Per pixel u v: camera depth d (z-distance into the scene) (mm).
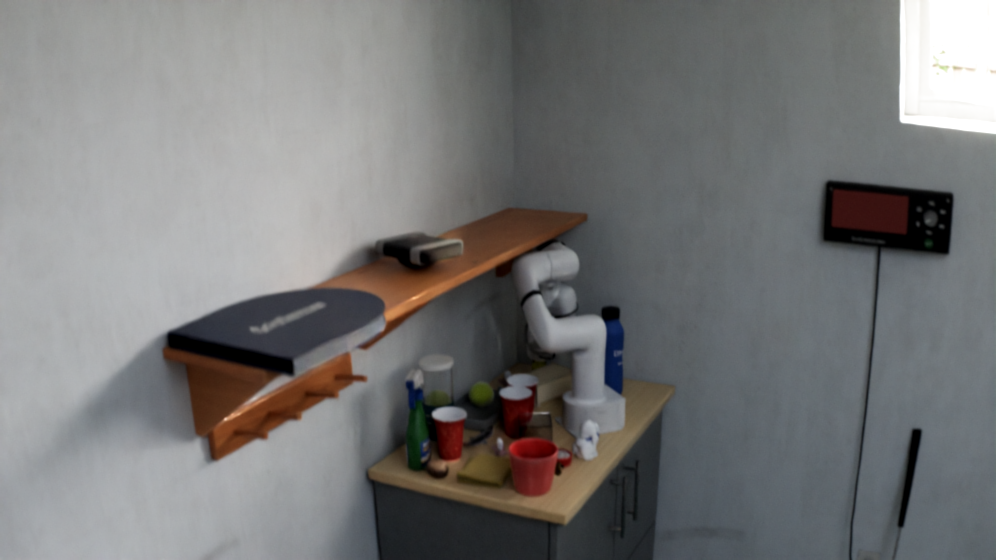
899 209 2086
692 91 2309
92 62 1257
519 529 1923
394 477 2021
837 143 2164
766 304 2357
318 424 1894
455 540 2013
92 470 1338
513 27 2493
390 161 2038
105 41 1273
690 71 2297
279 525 1797
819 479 2396
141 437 1437
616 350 2401
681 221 2413
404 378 2189
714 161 2329
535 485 1902
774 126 2231
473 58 2324
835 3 2073
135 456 1426
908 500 2205
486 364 2574
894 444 2270
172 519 1514
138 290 1407
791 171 2239
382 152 2006
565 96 2476
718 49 2247
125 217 1365
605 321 2399
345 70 1847
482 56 2365
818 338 2310
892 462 2284
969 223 2046
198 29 1453
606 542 2201
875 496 2327
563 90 2474
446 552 2035
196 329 1468
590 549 2096
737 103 2261
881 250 2175
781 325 2350
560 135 2512
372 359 2057
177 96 1434
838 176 2184
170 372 1491
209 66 1492
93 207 1301
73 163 1253
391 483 2030
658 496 2645
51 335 1248
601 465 2049
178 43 1417
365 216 1975
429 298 1782
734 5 2196
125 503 1408
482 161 2428
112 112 1310
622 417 2240
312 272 1828
